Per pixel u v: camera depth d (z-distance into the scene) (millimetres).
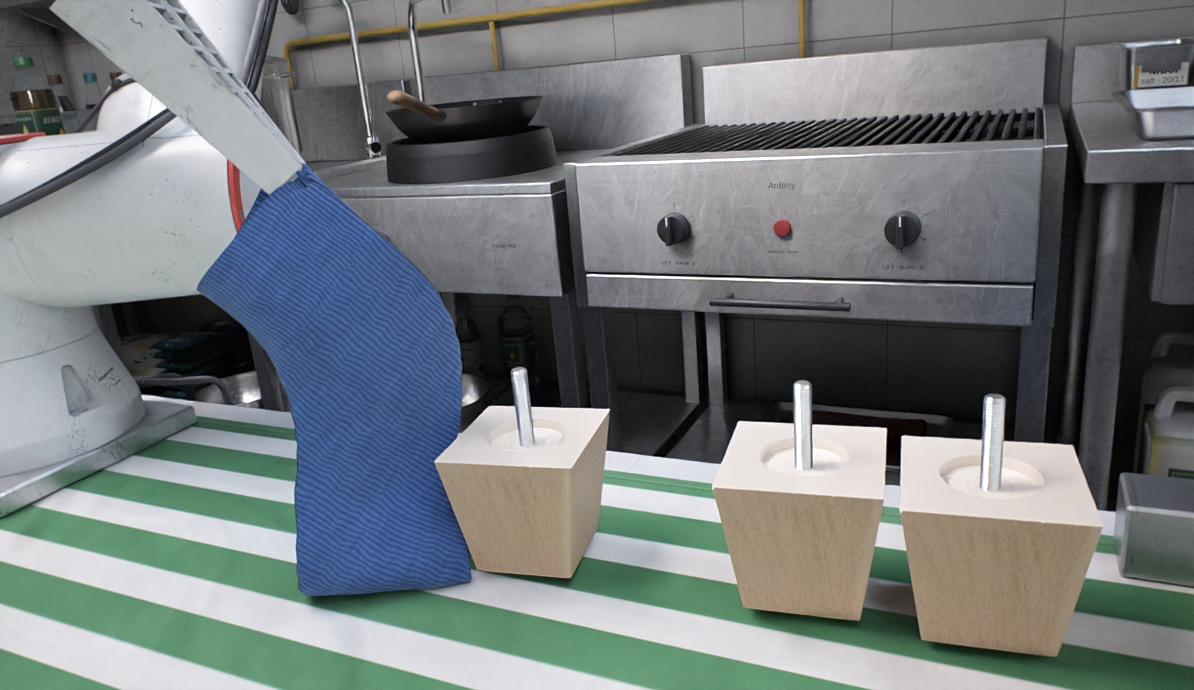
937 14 1674
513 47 2085
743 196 1248
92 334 629
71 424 594
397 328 418
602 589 419
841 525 351
